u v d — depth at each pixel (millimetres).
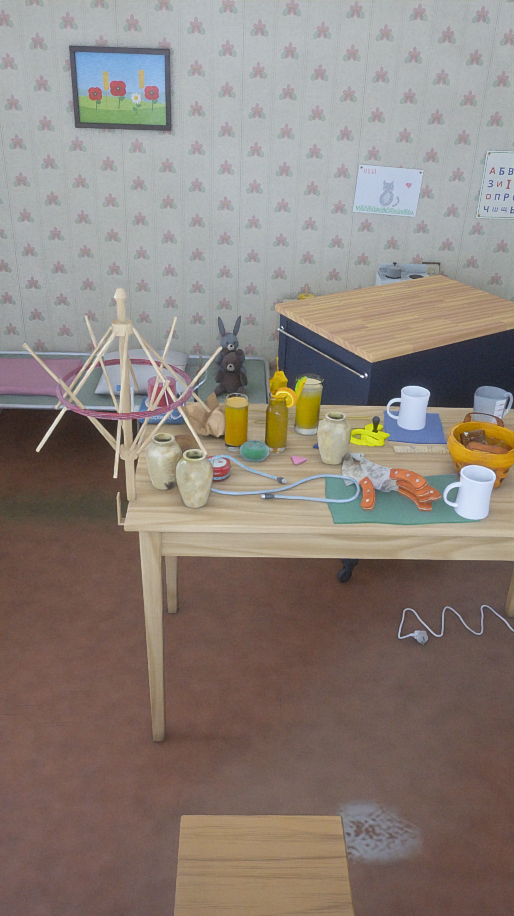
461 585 2921
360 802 2106
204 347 3998
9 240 3710
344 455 2105
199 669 2507
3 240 3709
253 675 2493
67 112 3441
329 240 3743
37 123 3460
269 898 1412
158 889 1880
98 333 3949
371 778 2173
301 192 3631
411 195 3646
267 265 3796
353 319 2711
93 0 3233
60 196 3616
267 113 3461
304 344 2721
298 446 2190
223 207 3656
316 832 1528
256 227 3705
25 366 3733
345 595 2849
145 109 3431
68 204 3634
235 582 2892
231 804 2087
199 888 1424
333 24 3296
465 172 3603
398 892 1894
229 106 3443
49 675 2463
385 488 1975
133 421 3975
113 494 3380
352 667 2538
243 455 2101
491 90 3435
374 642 2642
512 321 2748
